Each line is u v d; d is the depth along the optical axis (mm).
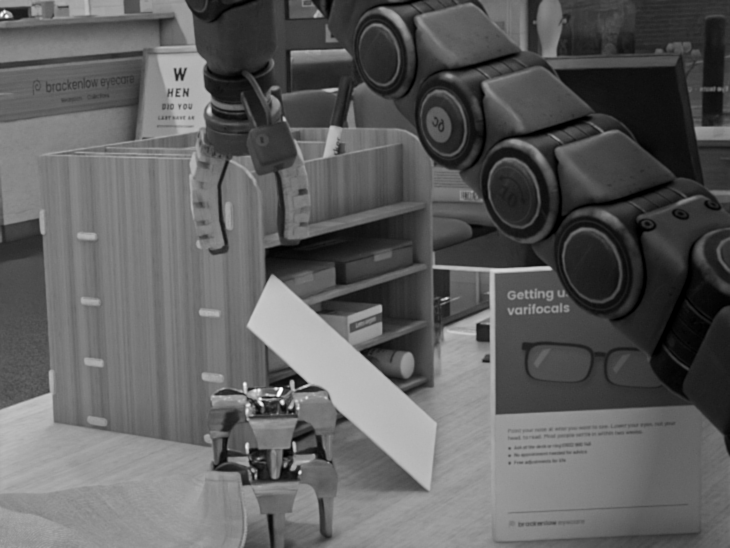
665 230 734
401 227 1660
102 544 1221
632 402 1178
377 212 1583
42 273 7154
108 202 1511
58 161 1541
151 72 8718
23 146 8199
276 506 1176
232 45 1011
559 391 1175
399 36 832
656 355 748
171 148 1708
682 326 727
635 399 1177
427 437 1416
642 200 754
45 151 8339
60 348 1584
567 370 1172
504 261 6855
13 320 6098
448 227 4796
